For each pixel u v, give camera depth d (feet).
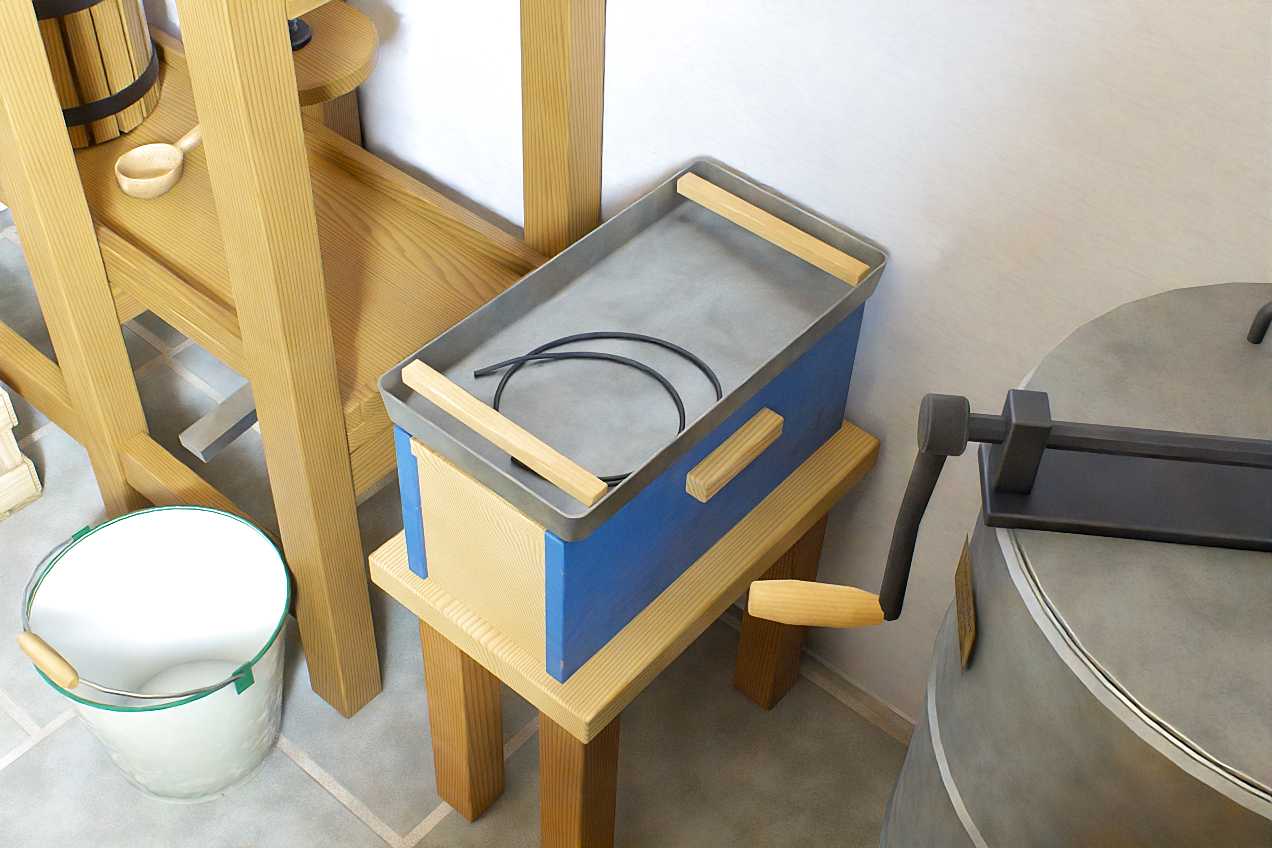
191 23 3.998
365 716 6.163
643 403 4.452
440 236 5.986
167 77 6.709
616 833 5.832
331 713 6.167
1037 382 3.054
